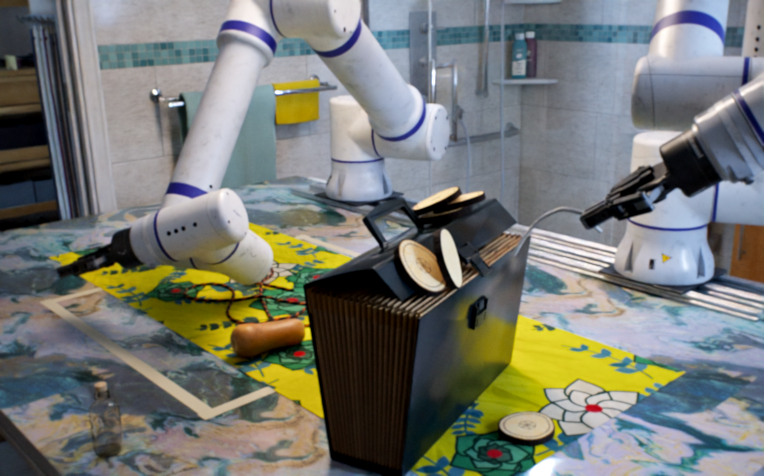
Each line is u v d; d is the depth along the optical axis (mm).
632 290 1659
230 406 1215
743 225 2721
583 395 1227
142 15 2582
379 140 2239
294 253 1935
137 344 1441
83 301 1652
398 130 2119
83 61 2481
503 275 1180
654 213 1597
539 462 1054
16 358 1393
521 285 1275
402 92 2037
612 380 1273
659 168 1003
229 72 1688
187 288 1694
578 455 1071
